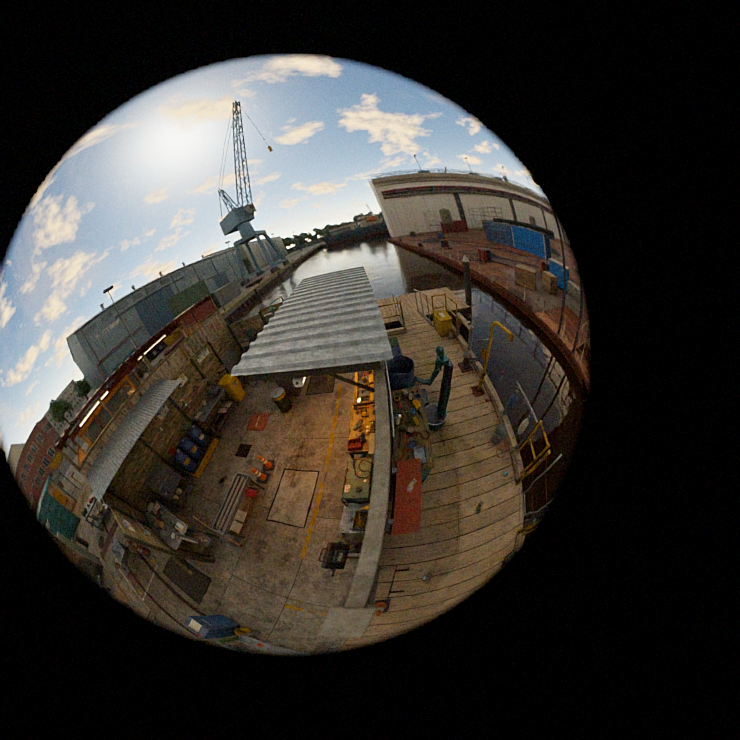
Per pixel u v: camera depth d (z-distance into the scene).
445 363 2.137
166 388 3.804
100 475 1.824
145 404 3.479
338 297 2.987
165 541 1.679
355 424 2.916
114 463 2.083
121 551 1.472
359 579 0.397
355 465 2.282
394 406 2.826
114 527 2.436
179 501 3.283
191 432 4.422
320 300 3.127
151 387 4.049
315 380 5.651
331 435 3.892
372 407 2.384
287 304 3.422
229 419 5.687
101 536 1.872
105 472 1.900
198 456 4.369
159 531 1.916
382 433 1.125
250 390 6.570
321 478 3.126
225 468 4.096
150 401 3.536
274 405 5.462
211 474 4.036
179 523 2.095
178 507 3.261
